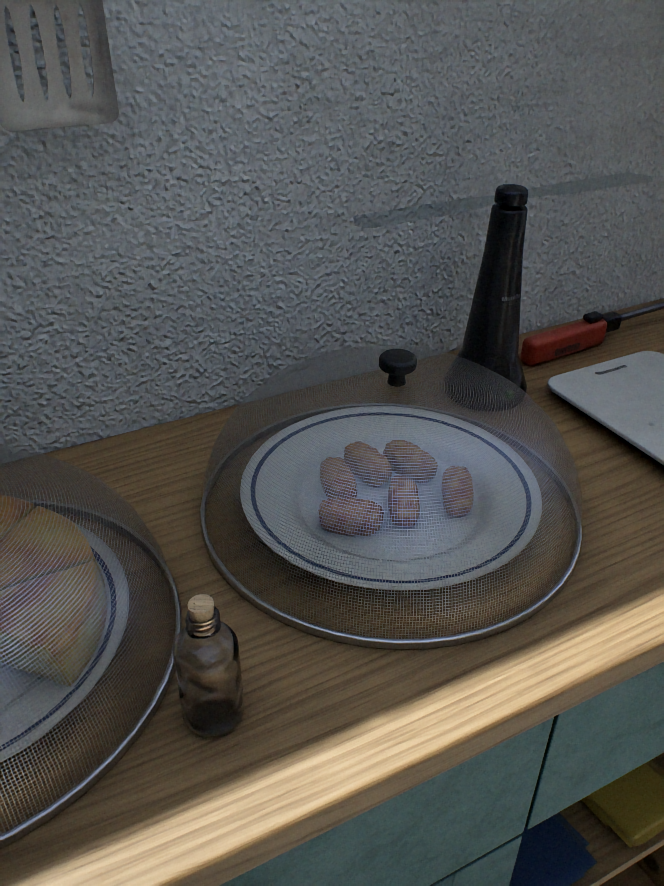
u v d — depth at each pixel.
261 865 0.471
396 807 0.515
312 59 0.685
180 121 0.659
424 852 0.572
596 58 0.827
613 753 0.650
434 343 0.923
